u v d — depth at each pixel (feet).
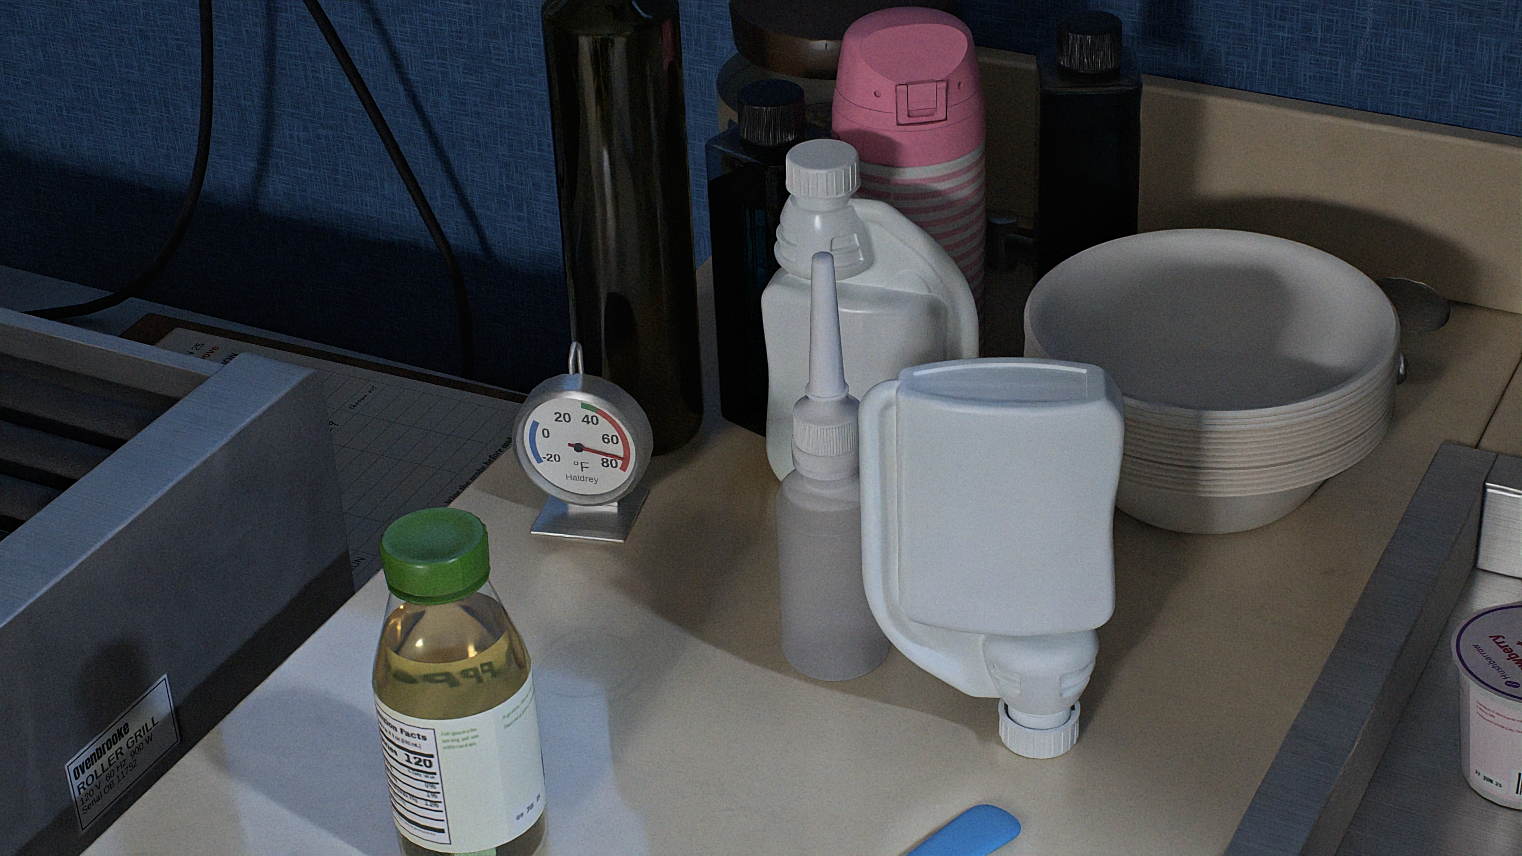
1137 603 3.675
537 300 5.355
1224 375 3.925
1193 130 4.393
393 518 4.750
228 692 4.034
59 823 3.727
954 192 3.884
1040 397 3.129
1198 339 3.990
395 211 5.413
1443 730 3.645
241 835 3.340
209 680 3.982
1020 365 3.189
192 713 3.960
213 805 3.392
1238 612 3.647
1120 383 3.918
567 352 5.389
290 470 4.055
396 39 5.179
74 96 5.682
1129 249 3.975
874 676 3.561
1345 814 3.438
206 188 5.636
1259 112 4.320
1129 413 3.608
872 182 3.872
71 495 3.779
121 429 4.095
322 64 5.303
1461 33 4.153
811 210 3.692
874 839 3.284
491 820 3.177
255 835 3.339
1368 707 3.446
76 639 3.671
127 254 5.857
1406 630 3.581
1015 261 4.482
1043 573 3.225
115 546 3.705
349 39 5.236
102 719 3.764
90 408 4.129
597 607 3.719
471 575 3.043
